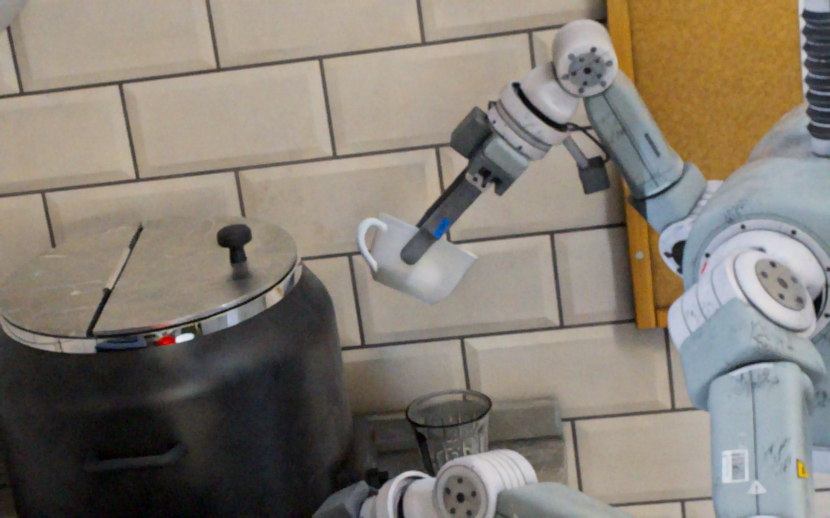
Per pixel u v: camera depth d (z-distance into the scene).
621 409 2.207
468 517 1.402
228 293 1.874
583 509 1.360
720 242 1.491
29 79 2.151
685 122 2.062
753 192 1.485
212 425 1.852
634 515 2.252
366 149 2.132
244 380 1.852
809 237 1.459
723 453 1.343
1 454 2.310
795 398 1.355
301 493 1.918
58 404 1.865
